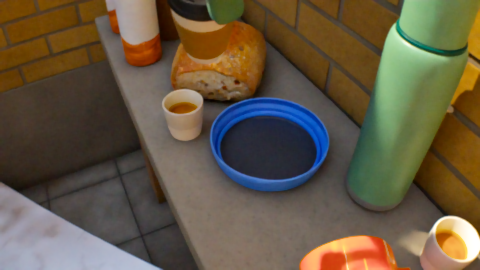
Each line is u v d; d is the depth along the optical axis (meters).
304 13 0.662
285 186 0.516
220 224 0.487
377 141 0.417
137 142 1.494
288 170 0.548
